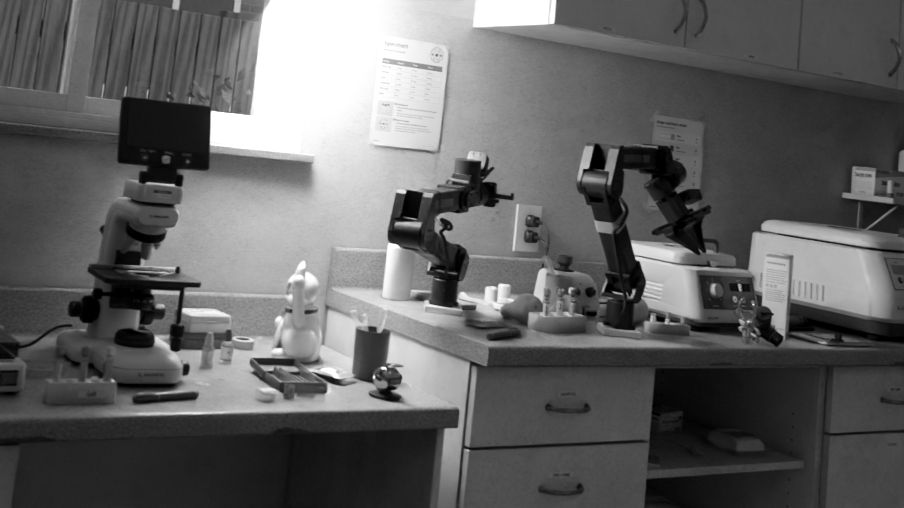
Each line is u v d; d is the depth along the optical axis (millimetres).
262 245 2683
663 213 2670
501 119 3055
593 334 2503
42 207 2427
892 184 3634
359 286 2785
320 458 2541
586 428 2366
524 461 2281
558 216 3138
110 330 2240
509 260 3019
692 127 3412
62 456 2395
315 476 2548
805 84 3578
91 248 2477
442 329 2337
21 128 2383
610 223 2492
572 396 2350
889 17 3395
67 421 1801
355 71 2833
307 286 2445
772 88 3601
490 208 3023
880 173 3688
